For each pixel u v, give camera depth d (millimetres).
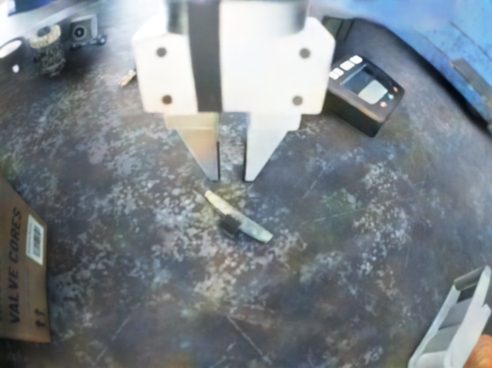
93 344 158
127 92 289
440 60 435
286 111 134
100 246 199
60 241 192
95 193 222
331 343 191
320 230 244
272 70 118
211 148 164
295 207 251
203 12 84
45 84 277
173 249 212
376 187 282
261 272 215
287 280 215
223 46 109
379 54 457
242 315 194
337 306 209
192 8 83
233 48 110
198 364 168
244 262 217
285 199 254
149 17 386
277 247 228
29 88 269
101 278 186
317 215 251
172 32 99
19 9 336
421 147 336
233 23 88
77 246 194
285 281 214
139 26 367
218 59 101
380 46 480
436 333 196
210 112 132
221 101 125
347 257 234
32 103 258
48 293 168
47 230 194
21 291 128
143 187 234
